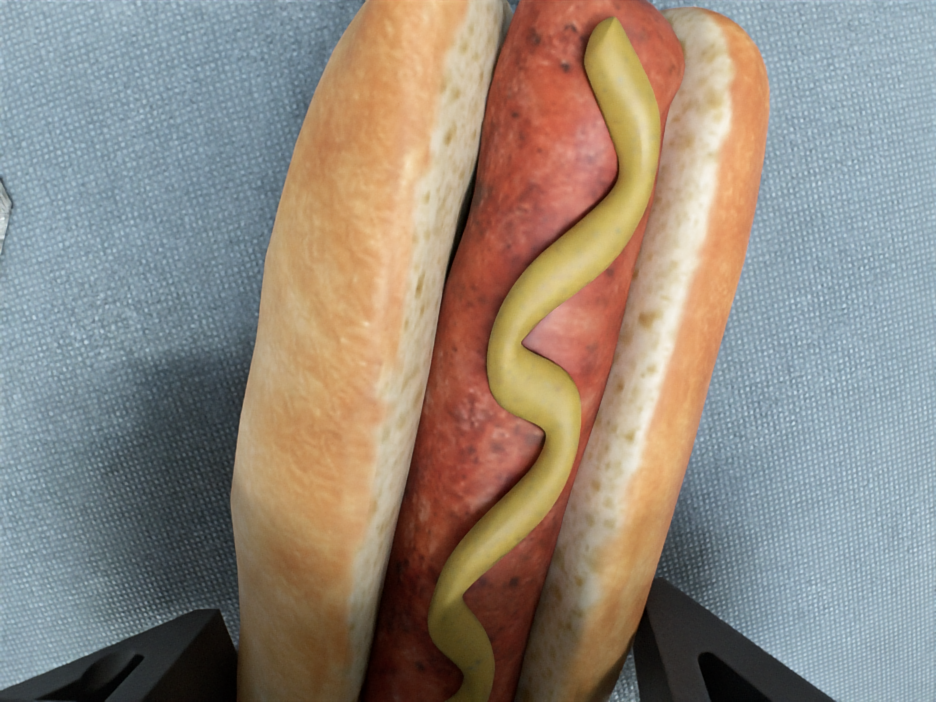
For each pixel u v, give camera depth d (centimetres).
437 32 8.3
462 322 9.3
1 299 13.0
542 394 8.8
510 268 8.9
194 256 13.1
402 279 8.7
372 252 8.6
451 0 8.3
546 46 8.5
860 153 13.5
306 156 9.3
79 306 13.1
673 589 11.9
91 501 13.9
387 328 8.8
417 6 8.1
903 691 16.1
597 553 10.0
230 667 12.3
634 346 9.6
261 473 9.9
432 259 9.1
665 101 8.7
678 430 9.8
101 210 12.8
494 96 9.1
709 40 9.1
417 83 8.3
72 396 13.5
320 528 9.5
